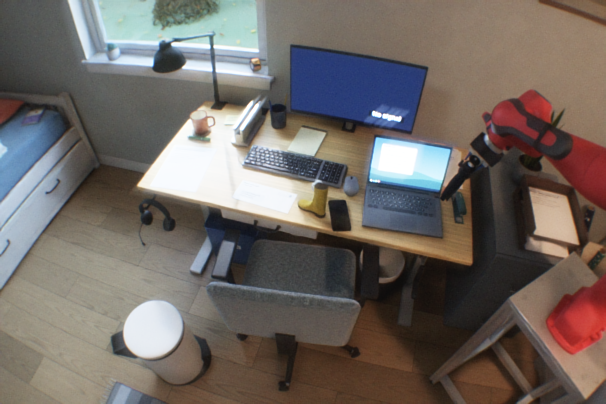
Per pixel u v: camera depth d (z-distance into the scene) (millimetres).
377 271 1355
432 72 1534
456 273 1903
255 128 1743
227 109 1874
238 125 1639
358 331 1890
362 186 1533
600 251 1582
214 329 1870
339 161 1629
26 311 1841
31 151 2010
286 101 1863
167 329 1411
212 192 1488
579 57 1257
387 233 1378
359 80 1412
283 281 1528
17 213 1943
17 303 1868
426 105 1666
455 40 1395
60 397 1554
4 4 1718
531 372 1721
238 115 1826
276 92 1836
